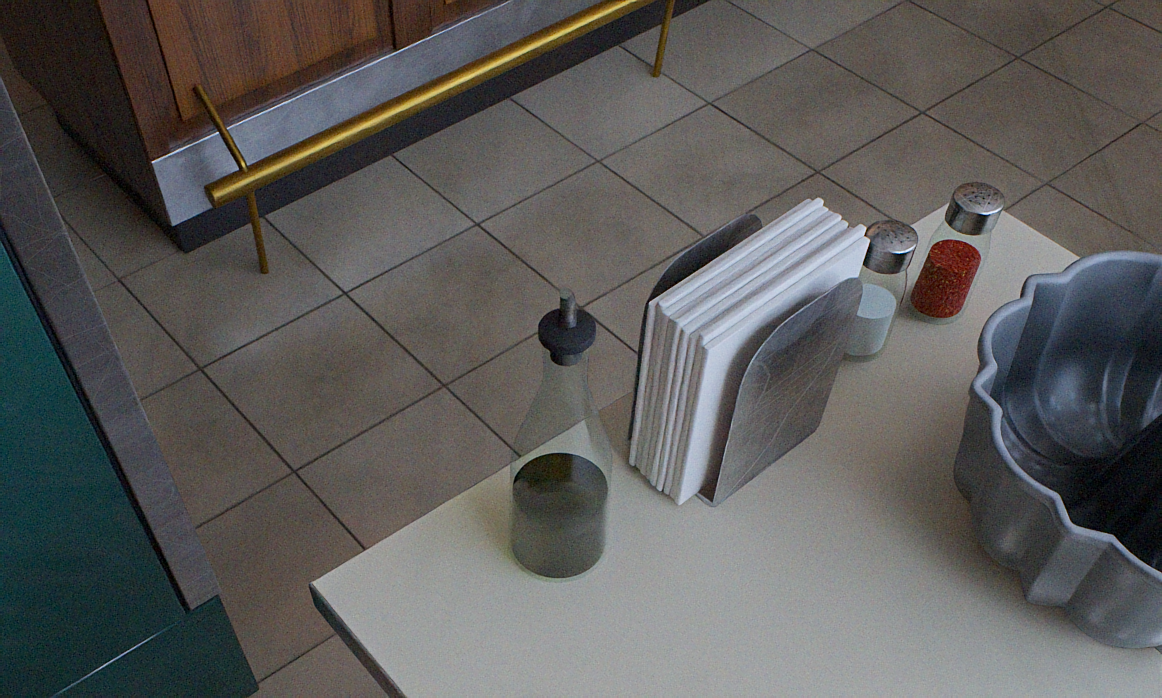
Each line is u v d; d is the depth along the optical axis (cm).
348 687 146.7
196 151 176.0
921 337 72.0
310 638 151.0
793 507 64.9
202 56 166.3
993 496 56.1
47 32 177.9
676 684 58.8
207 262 193.1
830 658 59.4
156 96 166.7
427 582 62.8
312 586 63.0
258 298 187.8
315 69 180.5
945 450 66.8
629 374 175.7
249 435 171.2
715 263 57.2
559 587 62.3
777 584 62.0
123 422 97.1
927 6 229.3
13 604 103.9
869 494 65.2
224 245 195.4
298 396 175.3
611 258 190.6
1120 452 60.3
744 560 62.9
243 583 156.2
